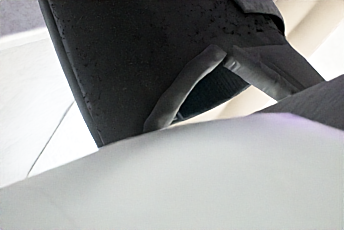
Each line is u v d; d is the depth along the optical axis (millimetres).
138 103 234
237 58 249
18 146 858
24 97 766
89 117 249
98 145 246
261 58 258
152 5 248
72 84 255
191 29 248
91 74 245
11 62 693
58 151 882
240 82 316
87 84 246
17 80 728
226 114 769
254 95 738
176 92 232
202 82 317
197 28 249
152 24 244
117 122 237
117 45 242
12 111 777
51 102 810
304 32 678
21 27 458
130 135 234
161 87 234
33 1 471
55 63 742
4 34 451
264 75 252
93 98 244
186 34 246
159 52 239
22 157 890
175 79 236
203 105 312
